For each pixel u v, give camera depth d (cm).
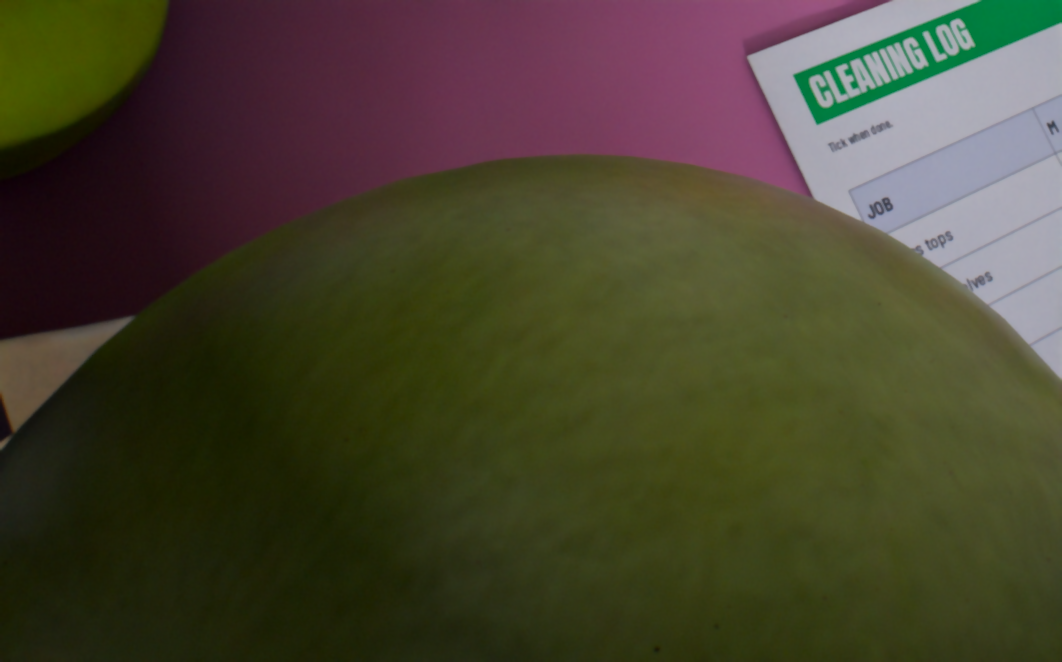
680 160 36.3
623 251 8.0
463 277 7.7
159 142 32.0
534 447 6.8
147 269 31.0
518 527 6.5
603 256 7.9
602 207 8.4
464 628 6.3
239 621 6.3
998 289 38.2
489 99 35.1
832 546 6.9
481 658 6.2
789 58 38.2
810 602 6.7
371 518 6.5
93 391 7.8
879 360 7.9
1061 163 40.3
